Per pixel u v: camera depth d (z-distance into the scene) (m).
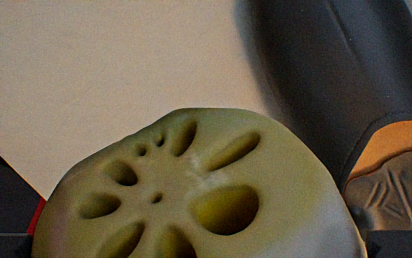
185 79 0.479
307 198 0.140
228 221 0.158
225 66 0.476
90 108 0.485
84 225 0.145
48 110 0.484
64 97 0.481
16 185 1.170
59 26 0.462
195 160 0.152
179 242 0.148
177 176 0.150
